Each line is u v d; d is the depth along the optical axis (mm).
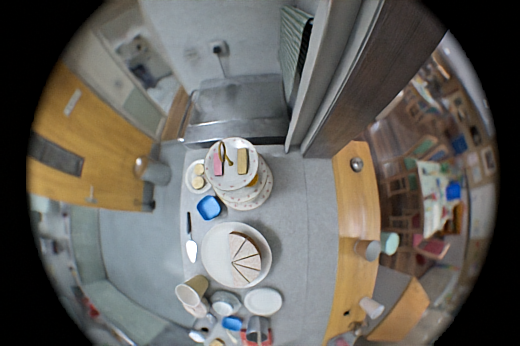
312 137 467
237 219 560
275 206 570
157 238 1357
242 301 459
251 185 445
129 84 843
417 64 70
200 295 365
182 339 664
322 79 260
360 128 346
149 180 1217
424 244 1115
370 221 533
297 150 630
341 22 102
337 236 527
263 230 547
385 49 88
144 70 1660
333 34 134
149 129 1445
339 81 223
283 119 647
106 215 1411
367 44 101
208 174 350
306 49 298
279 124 639
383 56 104
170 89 2047
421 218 702
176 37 383
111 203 769
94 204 543
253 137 630
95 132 524
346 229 532
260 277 418
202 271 499
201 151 642
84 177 440
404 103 1957
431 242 625
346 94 226
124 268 1175
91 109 400
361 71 157
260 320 392
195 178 583
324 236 531
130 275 1153
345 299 431
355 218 542
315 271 491
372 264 471
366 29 79
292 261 509
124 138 945
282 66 502
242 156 352
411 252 1136
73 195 300
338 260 497
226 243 459
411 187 984
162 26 266
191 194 590
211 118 654
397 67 108
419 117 1874
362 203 558
